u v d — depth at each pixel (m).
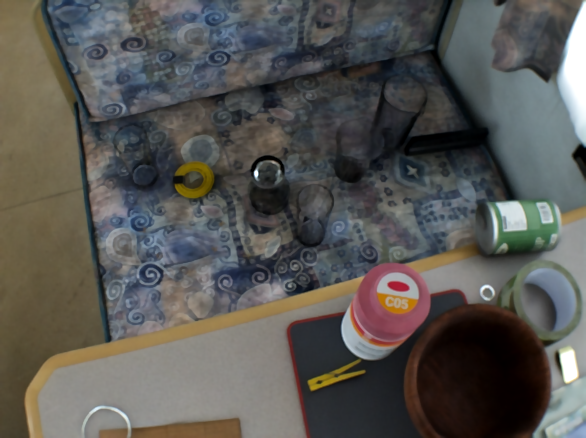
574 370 0.623
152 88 1.114
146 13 0.929
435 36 1.202
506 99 1.017
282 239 1.029
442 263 0.715
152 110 1.181
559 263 0.703
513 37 0.719
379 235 1.027
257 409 0.634
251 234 1.040
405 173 1.089
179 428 0.622
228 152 1.118
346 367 0.639
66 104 1.770
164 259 1.023
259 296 0.983
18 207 1.588
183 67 1.085
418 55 1.237
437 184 1.074
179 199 1.077
